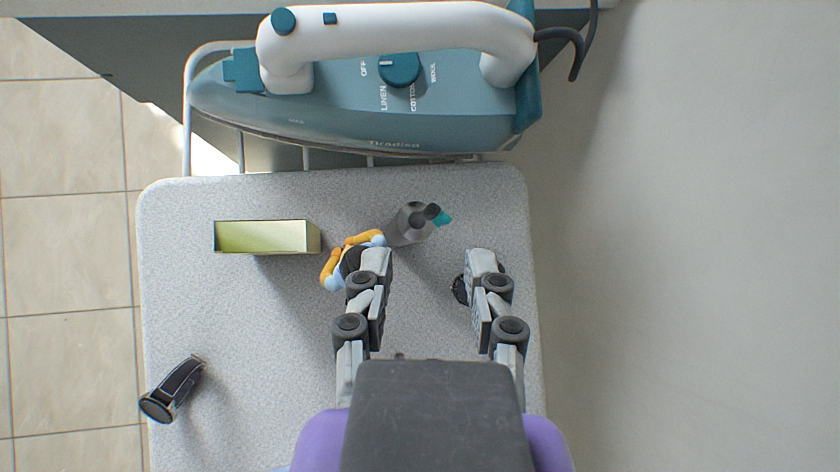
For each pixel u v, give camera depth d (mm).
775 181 284
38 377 1170
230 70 312
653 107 395
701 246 351
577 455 598
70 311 1185
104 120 1209
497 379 80
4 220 1173
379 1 397
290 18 251
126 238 1204
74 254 1189
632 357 455
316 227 344
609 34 453
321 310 372
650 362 426
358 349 134
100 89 1210
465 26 261
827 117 250
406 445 69
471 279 171
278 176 374
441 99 332
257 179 371
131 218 1208
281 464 364
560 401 640
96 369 1185
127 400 1191
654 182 401
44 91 1195
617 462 498
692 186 355
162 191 362
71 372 1179
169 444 356
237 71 312
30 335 1171
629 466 475
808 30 257
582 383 568
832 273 254
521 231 393
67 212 1191
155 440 355
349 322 143
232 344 363
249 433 363
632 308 449
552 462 88
